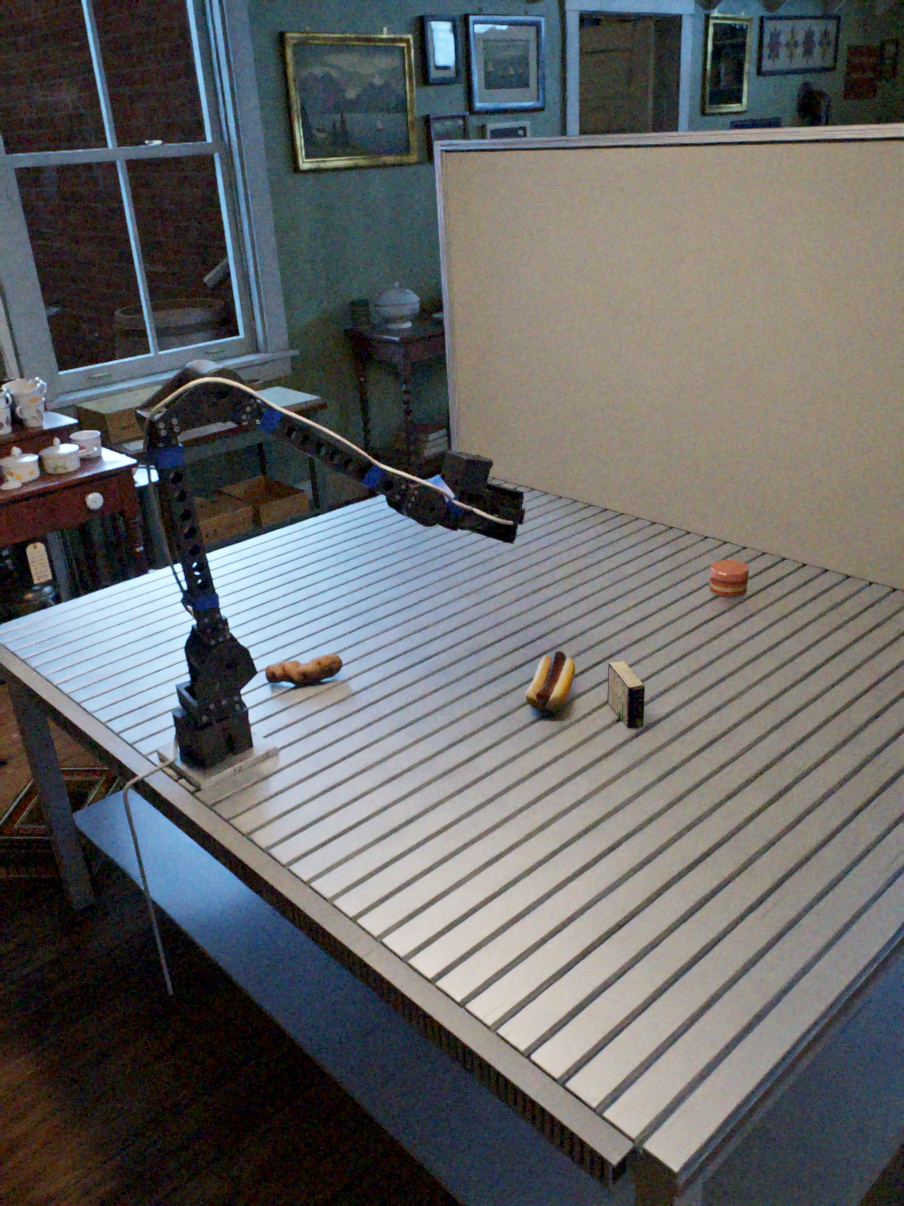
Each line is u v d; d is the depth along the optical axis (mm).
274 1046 1973
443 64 4483
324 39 4062
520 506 1709
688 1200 982
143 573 3091
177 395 1315
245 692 1763
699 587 2049
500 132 4820
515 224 2386
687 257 2084
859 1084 1557
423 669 1800
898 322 1818
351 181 4353
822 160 1820
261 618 2023
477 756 1559
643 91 5716
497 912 1241
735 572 1981
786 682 1694
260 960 1856
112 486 2939
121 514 3012
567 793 1450
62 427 3015
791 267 1929
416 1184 1701
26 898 2398
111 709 1732
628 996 1113
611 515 2434
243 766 1542
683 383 2193
